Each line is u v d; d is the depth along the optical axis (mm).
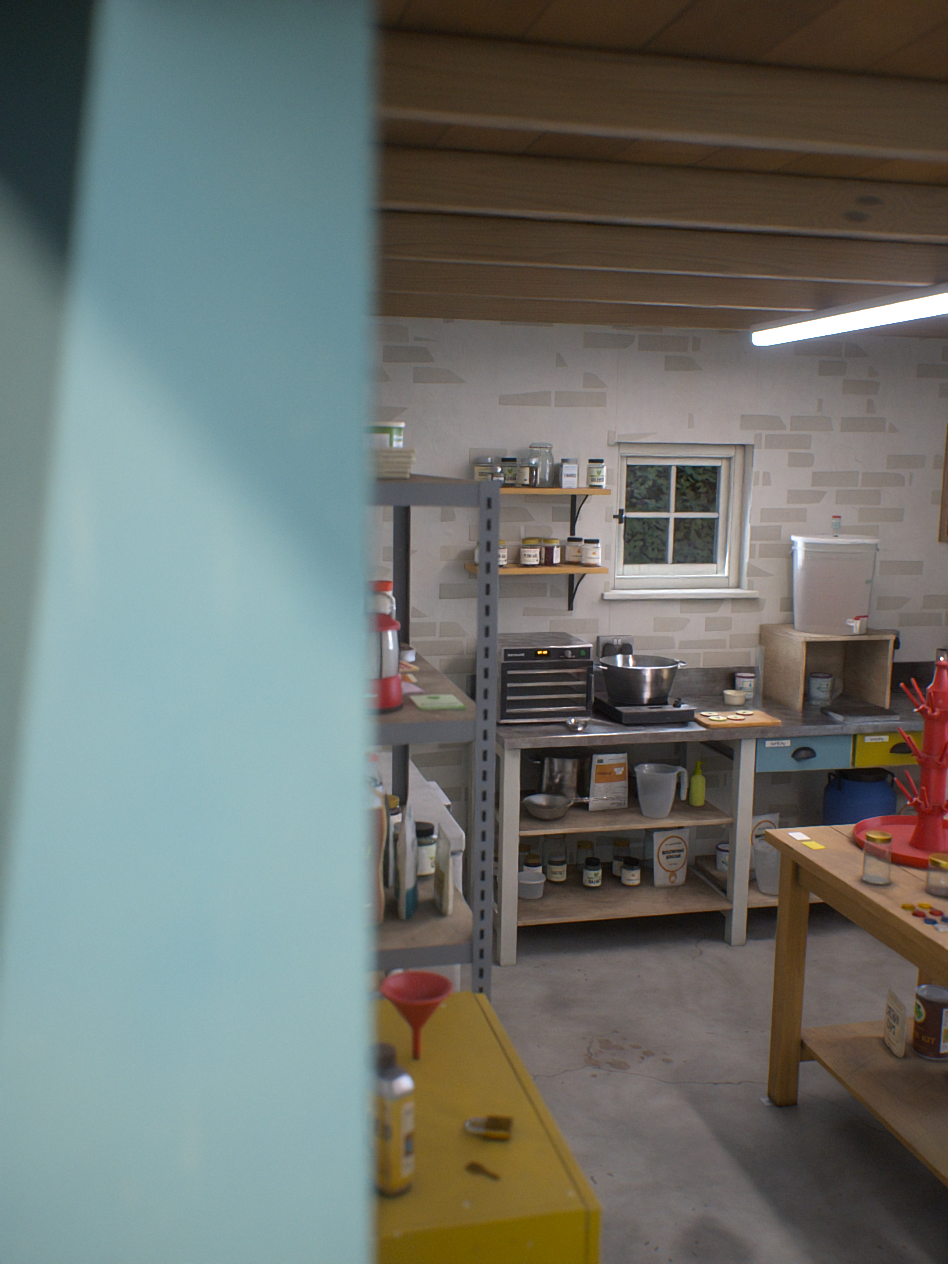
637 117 1682
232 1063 577
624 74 1669
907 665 5190
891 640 4750
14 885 540
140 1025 564
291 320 530
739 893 4540
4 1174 560
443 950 2216
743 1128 3335
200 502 533
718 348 4786
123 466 523
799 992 3400
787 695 4782
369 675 563
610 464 4756
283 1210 595
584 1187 1538
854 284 3726
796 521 4981
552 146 2181
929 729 3202
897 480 5059
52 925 547
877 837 2959
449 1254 1455
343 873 575
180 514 532
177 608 538
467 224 2833
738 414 4849
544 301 4115
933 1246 2851
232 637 546
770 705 4819
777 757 4488
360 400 542
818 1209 2982
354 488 548
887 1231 2903
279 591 547
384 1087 1490
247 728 554
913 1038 3376
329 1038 587
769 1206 2991
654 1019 3968
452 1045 1893
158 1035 566
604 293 3547
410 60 1600
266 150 517
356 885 578
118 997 559
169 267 515
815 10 1504
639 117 1683
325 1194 599
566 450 4706
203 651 544
